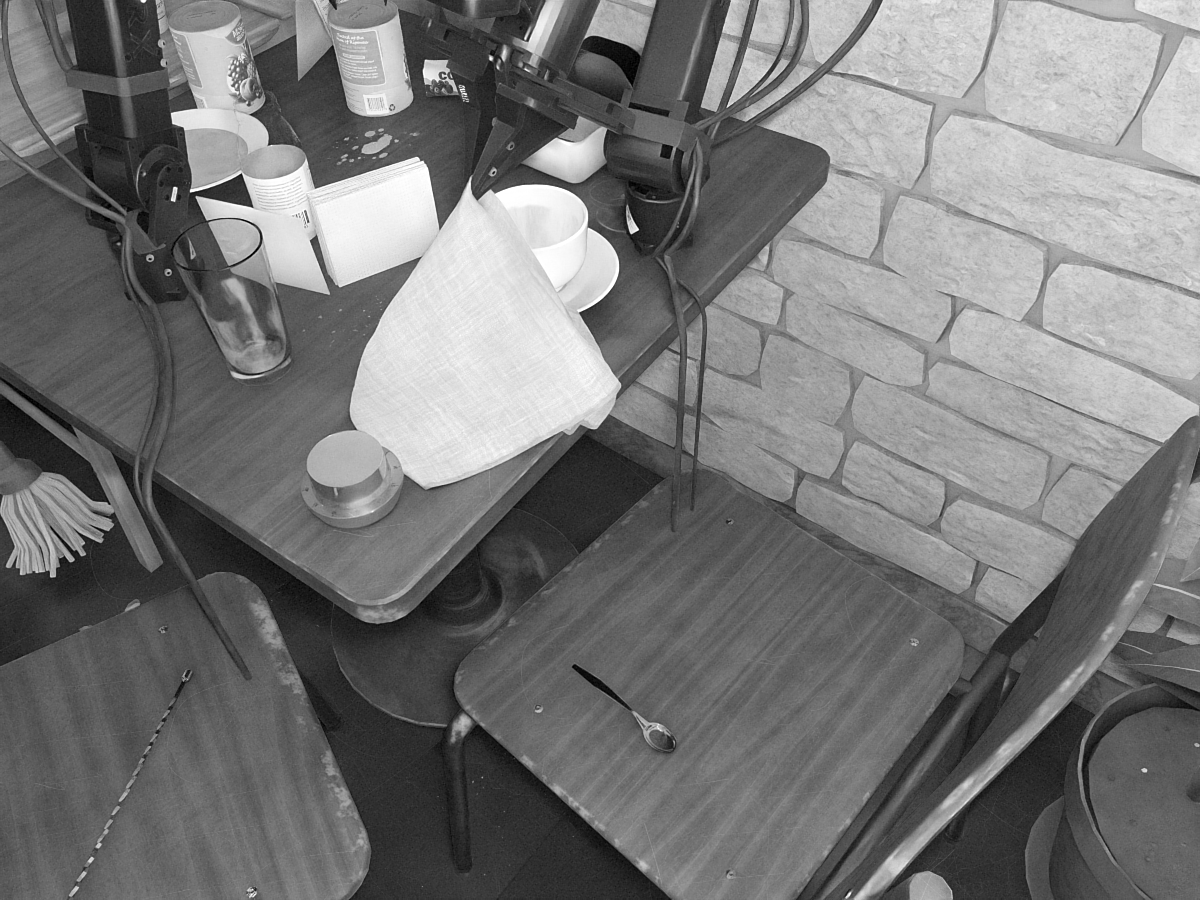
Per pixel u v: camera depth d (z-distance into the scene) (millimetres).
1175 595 914
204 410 796
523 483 753
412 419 746
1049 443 1167
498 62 625
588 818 866
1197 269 934
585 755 902
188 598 1026
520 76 649
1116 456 1120
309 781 891
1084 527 1210
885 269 1158
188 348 847
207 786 889
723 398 1487
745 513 1088
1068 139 941
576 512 1672
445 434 752
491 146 642
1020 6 888
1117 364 1047
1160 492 655
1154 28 835
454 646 1465
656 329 852
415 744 1396
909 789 890
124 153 798
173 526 1669
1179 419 1039
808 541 1060
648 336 846
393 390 721
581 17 620
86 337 860
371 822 1322
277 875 835
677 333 880
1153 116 873
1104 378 1061
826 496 1467
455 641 1470
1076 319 1041
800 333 1303
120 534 1659
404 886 1265
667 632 988
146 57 784
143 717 936
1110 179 930
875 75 1012
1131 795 1070
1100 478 1153
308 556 696
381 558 693
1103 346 1043
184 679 953
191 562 1617
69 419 815
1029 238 1023
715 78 1136
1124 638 1077
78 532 1664
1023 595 1350
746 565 1041
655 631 989
